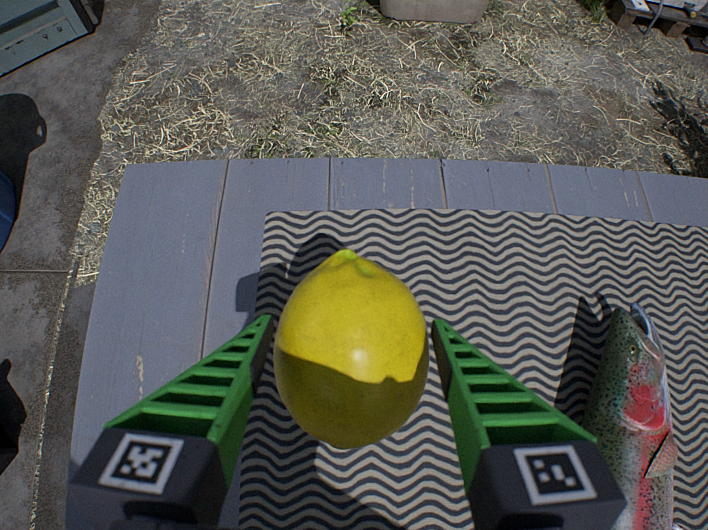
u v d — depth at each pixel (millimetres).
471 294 400
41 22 1662
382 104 1607
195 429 123
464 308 394
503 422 119
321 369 166
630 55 1769
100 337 386
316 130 1560
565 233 423
